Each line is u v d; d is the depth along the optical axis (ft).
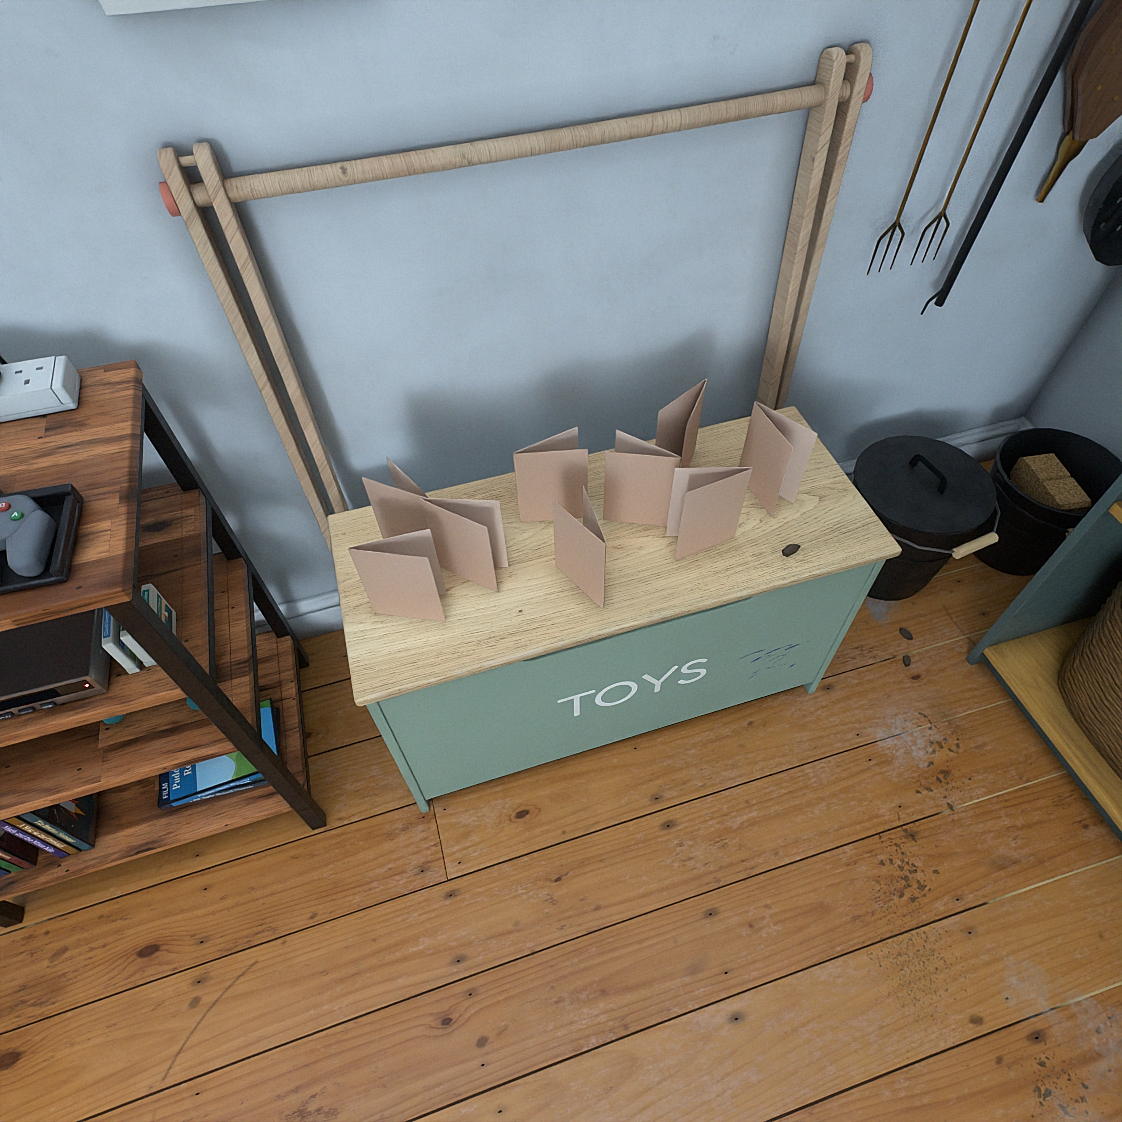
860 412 5.210
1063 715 4.514
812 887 4.178
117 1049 3.795
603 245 3.602
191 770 4.108
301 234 3.142
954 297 4.616
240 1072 3.722
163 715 3.517
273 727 4.252
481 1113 3.602
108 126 2.675
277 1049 3.773
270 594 4.486
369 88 2.815
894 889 4.168
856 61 3.196
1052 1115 3.580
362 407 3.903
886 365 4.911
